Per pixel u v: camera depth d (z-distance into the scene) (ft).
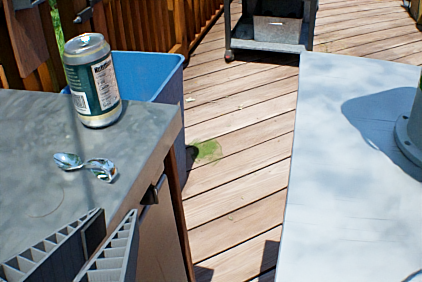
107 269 0.389
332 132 1.420
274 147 6.069
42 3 3.676
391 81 1.723
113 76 1.563
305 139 1.394
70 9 4.283
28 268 0.389
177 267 2.243
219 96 7.372
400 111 1.515
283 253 1.003
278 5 8.912
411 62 8.421
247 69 8.217
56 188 1.357
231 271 4.298
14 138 1.632
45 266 0.395
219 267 4.352
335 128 1.439
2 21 3.163
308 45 7.676
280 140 6.202
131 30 6.013
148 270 1.767
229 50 8.286
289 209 1.130
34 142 1.597
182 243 2.417
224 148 6.113
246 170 5.677
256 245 4.581
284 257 0.992
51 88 5.474
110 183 1.371
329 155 1.315
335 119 1.486
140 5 6.236
